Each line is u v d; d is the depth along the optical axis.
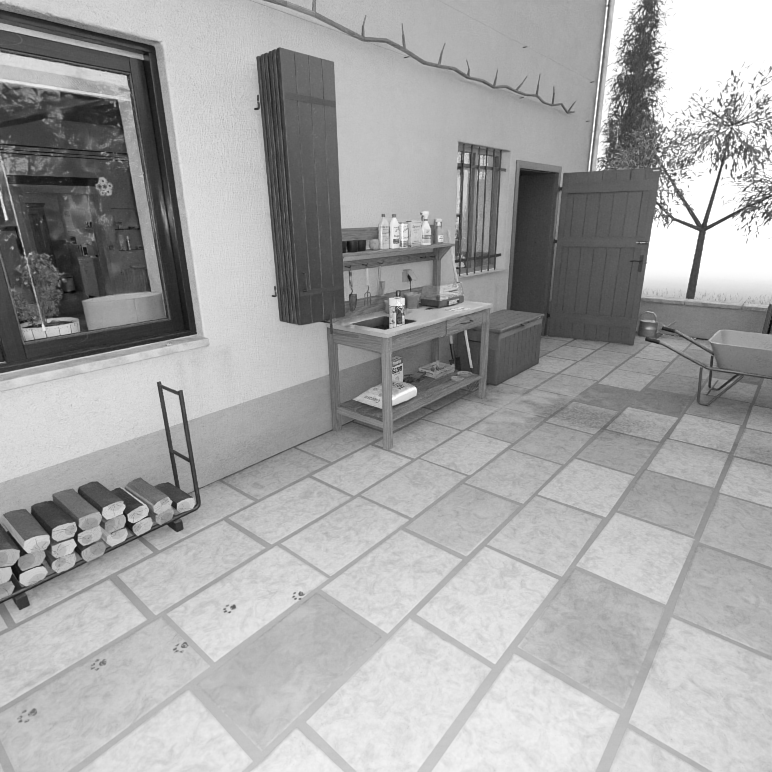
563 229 6.221
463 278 4.924
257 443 3.367
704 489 2.981
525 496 2.942
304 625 2.040
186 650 1.933
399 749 1.561
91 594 2.228
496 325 4.813
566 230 6.220
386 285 4.054
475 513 2.780
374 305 3.940
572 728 1.615
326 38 3.127
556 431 3.809
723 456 3.376
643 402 4.355
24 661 1.895
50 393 2.354
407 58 3.707
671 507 2.805
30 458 2.346
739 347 3.939
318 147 2.910
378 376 4.216
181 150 2.587
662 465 3.271
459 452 3.497
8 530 2.219
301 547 2.524
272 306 3.230
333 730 1.622
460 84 4.256
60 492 2.446
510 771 1.494
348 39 3.258
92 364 2.423
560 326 6.604
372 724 1.639
